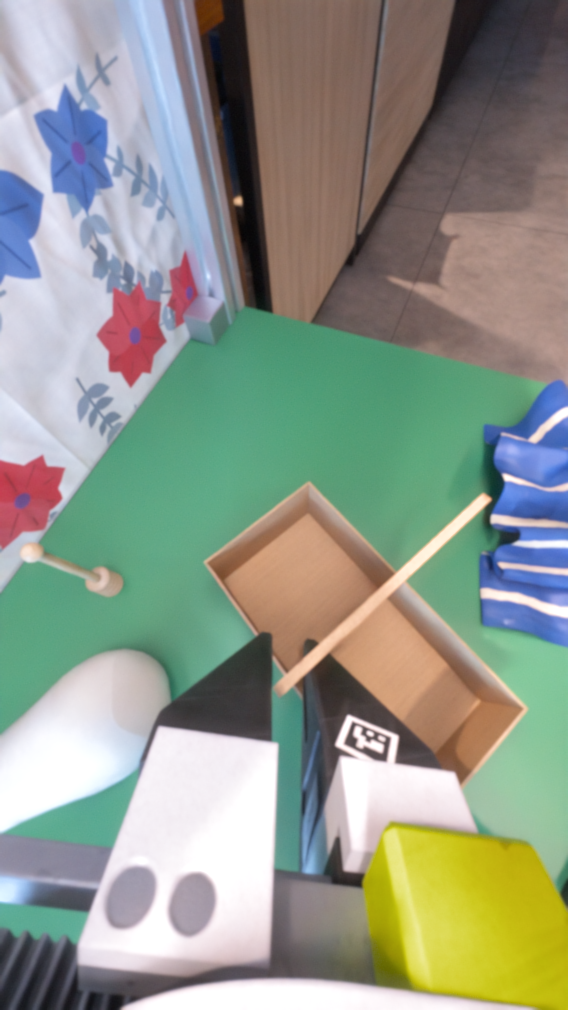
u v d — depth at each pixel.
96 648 0.301
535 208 1.844
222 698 0.091
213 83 0.558
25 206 0.243
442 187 1.973
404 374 0.417
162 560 0.332
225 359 0.441
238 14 0.559
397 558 0.323
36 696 0.288
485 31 2.993
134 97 0.288
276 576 0.319
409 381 0.412
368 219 1.704
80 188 0.273
